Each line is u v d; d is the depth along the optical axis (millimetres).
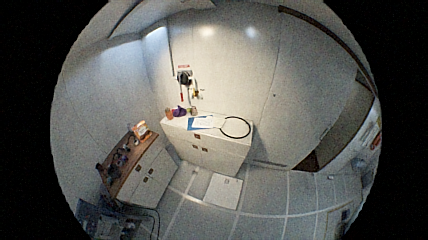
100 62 306
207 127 919
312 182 1084
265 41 469
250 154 1358
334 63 237
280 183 1237
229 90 872
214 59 705
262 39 466
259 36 457
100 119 519
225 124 955
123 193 478
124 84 719
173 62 809
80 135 274
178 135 1031
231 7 326
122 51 491
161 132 1610
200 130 893
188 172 1454
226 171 1281
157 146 943
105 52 300
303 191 1022
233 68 716
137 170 679
